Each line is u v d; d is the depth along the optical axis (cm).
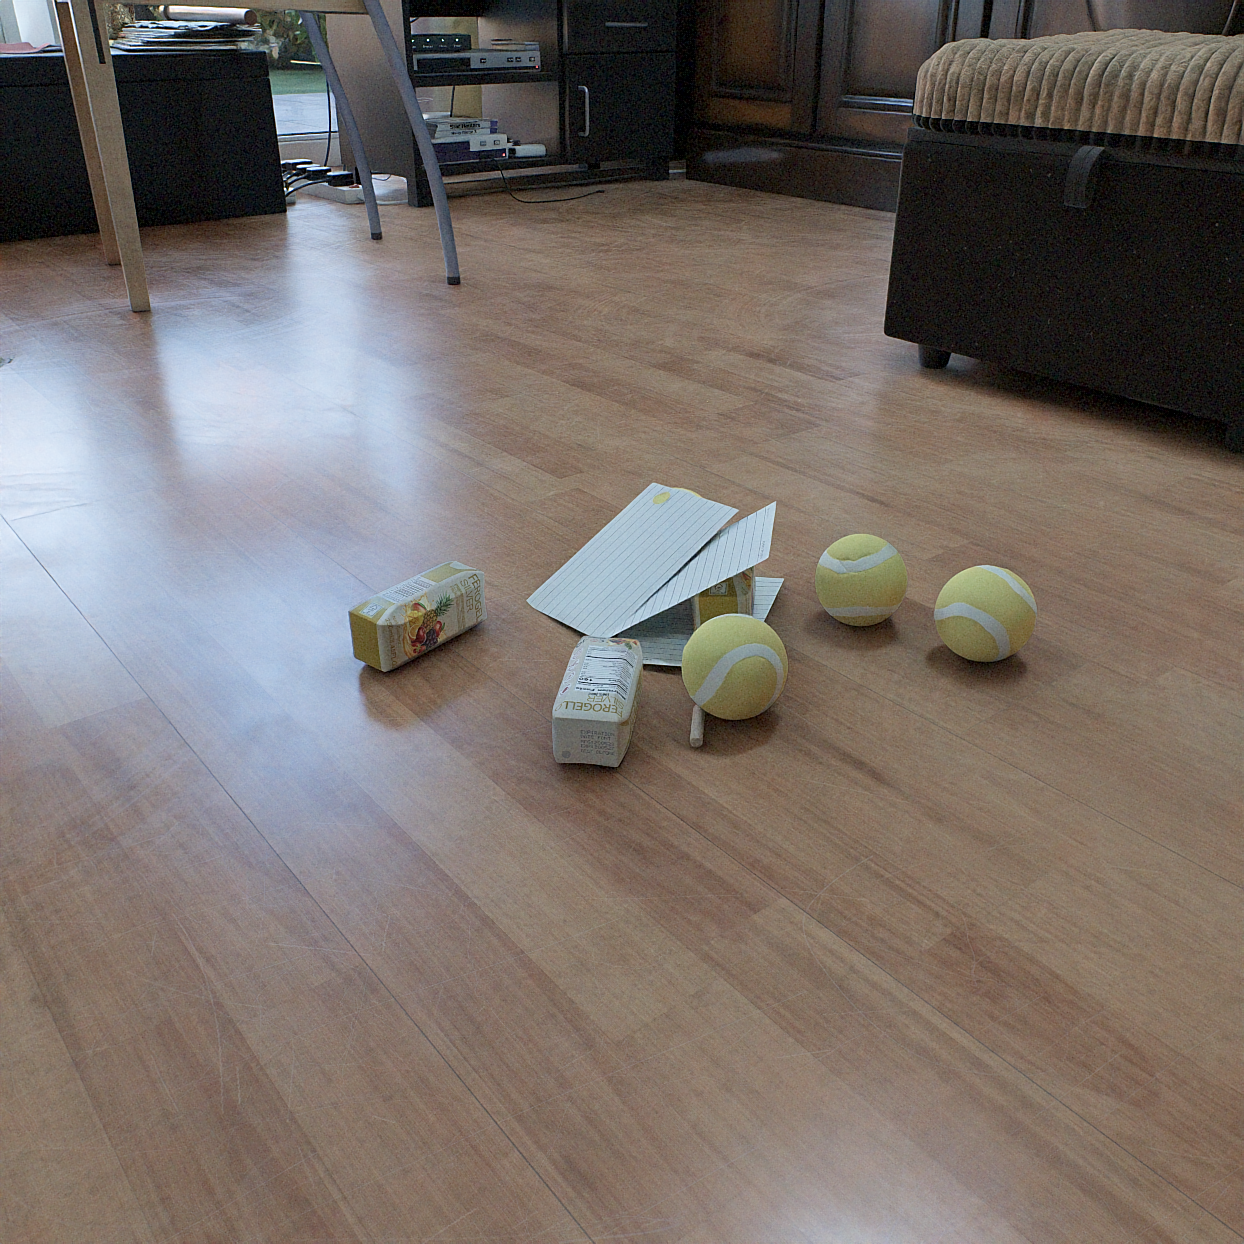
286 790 67.7
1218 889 60.2
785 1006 53.2
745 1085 49.3
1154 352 118.8
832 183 264.2
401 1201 44.5
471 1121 47.7
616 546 89.4
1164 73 110.1
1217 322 113.0
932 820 65.3
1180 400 118.2
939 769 69.6
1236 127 106.0
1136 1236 43.3
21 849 63.0
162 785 68.2
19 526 101.8
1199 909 58.9
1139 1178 45.4
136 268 169.3
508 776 69.0
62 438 122.3
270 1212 44.1
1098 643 83.3
